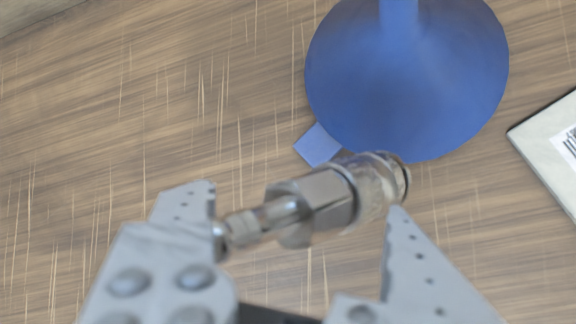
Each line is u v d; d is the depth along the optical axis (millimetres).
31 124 326
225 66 280
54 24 333
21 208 318
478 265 219
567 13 221
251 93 272
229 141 272
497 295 214
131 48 306
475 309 71
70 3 323
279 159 260
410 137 218
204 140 278
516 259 214
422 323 58
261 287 253
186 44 292
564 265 207
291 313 65
